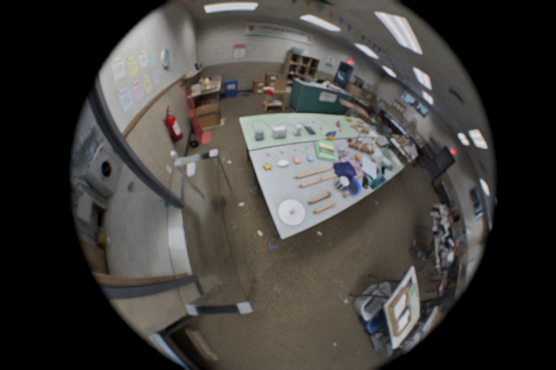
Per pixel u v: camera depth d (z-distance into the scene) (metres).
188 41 0.854
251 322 0.676
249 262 1.126
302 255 1.261
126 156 0.380
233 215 1.394
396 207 1.889
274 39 2.126
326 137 1.334
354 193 0.950
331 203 0.844
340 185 0.890
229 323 0.603
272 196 0.824
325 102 2.958
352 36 1.456
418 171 3.245
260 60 2.723
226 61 2.330
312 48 2.648
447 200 2.205
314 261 1.232
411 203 2.061
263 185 0.858
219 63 2.287
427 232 1.612
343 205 0.872
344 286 1.046
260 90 3.468
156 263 0.739
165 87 0.795
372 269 1.177
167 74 0.727
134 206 0.988
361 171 1.083
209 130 2.177
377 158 1.358
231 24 1.216
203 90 1.714
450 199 1.843
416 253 1.284
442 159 2.446
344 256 1.291
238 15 0.977
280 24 1.615
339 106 3.229
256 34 1.805
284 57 2.839
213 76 2.582
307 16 1.040
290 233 0.706
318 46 2.579
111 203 0.707
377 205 1.831
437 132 2.331
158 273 0.671
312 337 0.568
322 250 1.319
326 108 3.170
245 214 1.431
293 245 1.317
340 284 1.065
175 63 0.813
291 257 1.233
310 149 1.154
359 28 0.833
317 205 0.840
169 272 0.758
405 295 0.354
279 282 1.044
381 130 4.174
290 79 3.704
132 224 0.830
